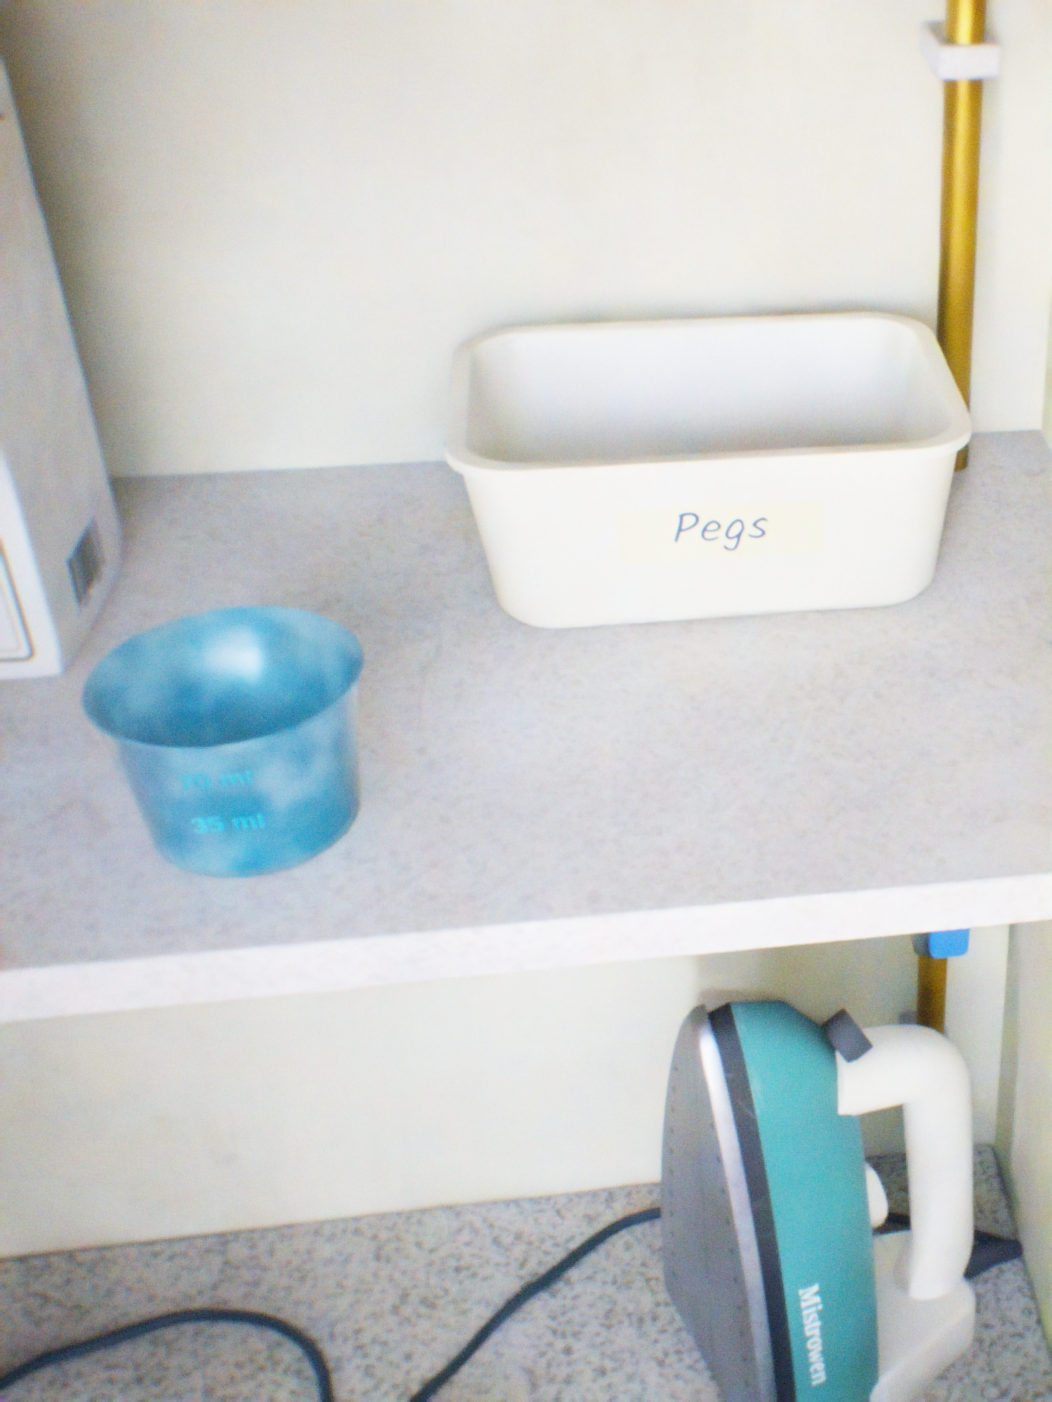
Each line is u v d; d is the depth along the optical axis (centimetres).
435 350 72.4
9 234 57.1
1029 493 74.0
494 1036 93.0
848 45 68.7
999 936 95.4
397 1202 98.4
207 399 71.8
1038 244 74.5
